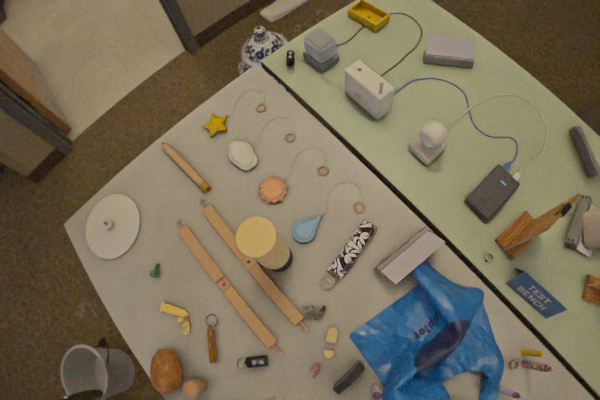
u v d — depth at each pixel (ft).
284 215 2.748
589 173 2.813
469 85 3.161
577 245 2.545
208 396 2.277
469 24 6.618
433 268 2.556
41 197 5.420
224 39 6.523
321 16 6.664
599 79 6.199
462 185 2.818
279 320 2.477
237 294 2.503
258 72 3.230
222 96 3.143
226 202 2.789
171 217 2.749
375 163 2.890
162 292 2.539
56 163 5.615
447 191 2.802
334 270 2.561
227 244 2.635
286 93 3.138
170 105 6.004
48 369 4.375
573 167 2.869
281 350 2.402
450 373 2.245
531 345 2.370
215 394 2.284
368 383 2.318
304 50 3.314
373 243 2.667
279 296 2.499
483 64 3.254
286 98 3.119
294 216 2.745
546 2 6.971
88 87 6.254
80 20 7.050
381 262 2.522
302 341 2.425
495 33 6.544
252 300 2.526
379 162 2.893
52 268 4.967
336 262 2.564
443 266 2.598
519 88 3.158
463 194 2.792
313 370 2.057
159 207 2.779
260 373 2.344
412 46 3.324
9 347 4.447
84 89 6.241
